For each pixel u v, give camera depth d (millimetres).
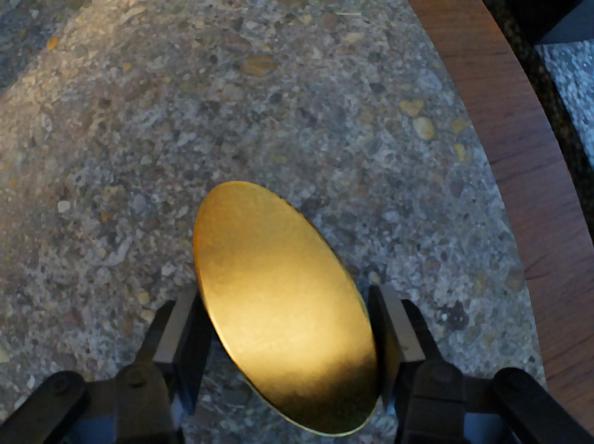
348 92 147
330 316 96
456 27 160
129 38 148
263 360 93
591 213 199
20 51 146
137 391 67
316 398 91
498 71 156
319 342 94
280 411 90
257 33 151
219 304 95
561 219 144
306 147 142
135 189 135
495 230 140
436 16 160
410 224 138
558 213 144
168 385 75
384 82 149
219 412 122
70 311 125
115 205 134
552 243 141
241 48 149
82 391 64
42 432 53
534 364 129
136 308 127
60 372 68
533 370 129
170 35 149
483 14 164
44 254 128
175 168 138
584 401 128
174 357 79
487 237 139
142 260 131
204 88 145
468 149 146
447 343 130
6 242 128
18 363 119
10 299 124
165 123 141
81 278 128
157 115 141
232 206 100
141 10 152
